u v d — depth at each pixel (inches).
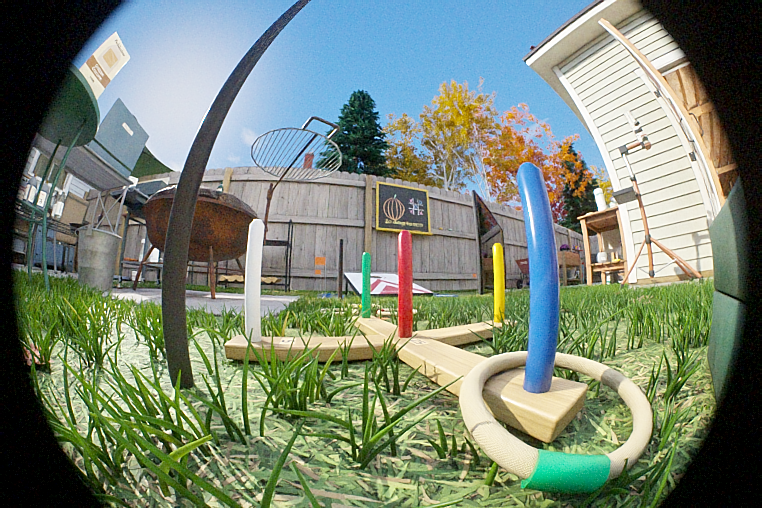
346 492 2.02
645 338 4.57
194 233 26.65
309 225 110.03
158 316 8.76
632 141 31.75
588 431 2.05
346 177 119.20
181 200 4.39
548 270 3.66
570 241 194.67
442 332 11.26
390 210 123.19
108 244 14.46
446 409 4.75
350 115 380.37
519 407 3.16
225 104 5.08
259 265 8.52
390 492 2.05
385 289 66.97
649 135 22.41
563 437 2.31
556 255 3.66
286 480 2.06
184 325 4.43
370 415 3.13
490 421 2.56
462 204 143.07
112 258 15.85
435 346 8.50
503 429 2.35
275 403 4.22
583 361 3.87
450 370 5.70
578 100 49.91
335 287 110.93
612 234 71.37
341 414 4.62
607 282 76.14
